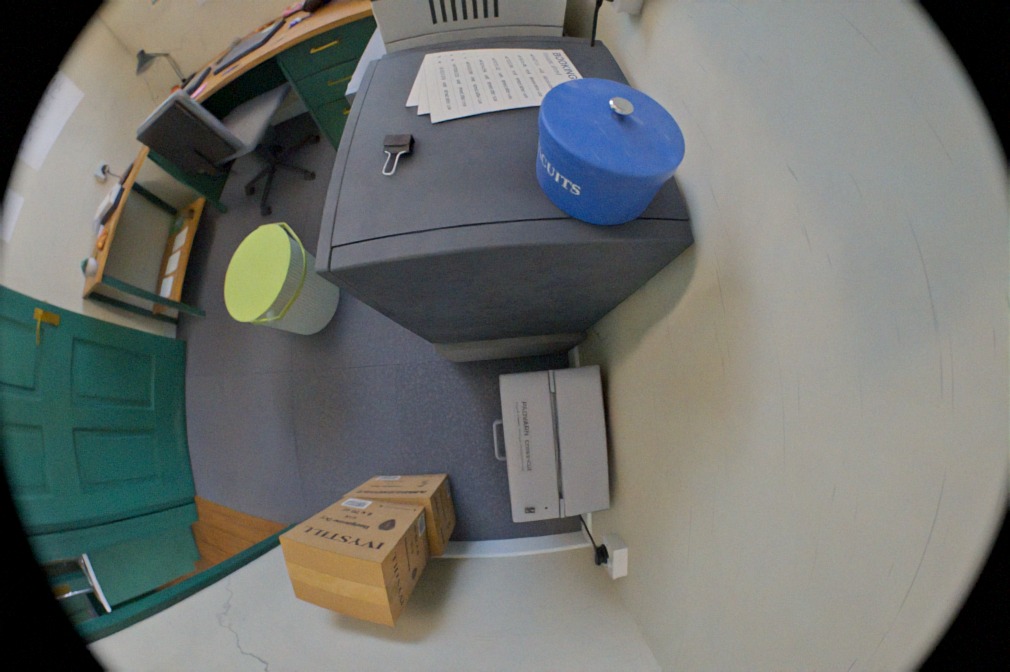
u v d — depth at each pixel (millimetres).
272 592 470
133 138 465
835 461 120
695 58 195
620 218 259
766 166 168
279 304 775
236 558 540
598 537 788
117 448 467
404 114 302
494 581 705
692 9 154
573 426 618
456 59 322
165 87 517
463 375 1062
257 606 384
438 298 397
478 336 708
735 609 181
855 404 109
